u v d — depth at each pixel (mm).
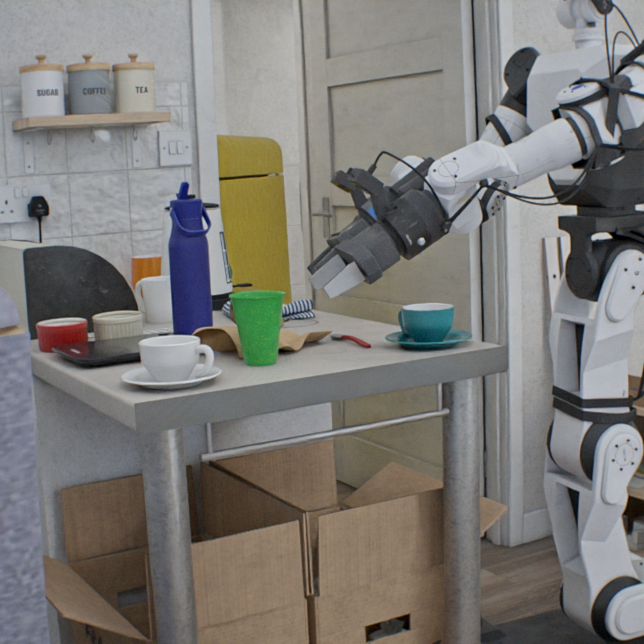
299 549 1667
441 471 3536
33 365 1820
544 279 3303
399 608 1783
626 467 2059
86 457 1908
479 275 3304
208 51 2650
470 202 1628
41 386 1853
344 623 1732
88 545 1902
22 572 917
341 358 1650
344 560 1711
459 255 3323
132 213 2606
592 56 1919
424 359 1614
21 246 2015
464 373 1656
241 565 1617
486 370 1677
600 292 2024
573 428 2096
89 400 1560
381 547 1743
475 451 1718
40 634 941
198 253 1902
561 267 3310
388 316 3708
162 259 2289
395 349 1707
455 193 1626
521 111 2209
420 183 1685
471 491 1722
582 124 1640
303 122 4252
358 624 1746
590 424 2074
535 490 3383
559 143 1635
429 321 1686
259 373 1560
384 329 1913
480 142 1651
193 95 2659
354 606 1738
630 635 2135
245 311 1594
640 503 3379
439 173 1628
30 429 897
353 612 1738
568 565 2197
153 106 2483
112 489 1918
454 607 1755
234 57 5211
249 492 1828
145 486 1467
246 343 1611
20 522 906
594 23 2017
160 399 1407
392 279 3685
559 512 2187
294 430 2119
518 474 3320
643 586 2133
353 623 1741
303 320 2066
